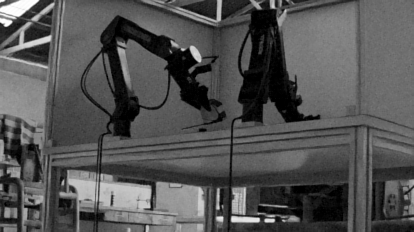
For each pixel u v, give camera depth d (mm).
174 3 3376
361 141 1888
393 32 2024
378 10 1974
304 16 3280
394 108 1987
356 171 1896
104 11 3127
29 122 5863
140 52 3258
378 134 1942
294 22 3314
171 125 3355
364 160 1878
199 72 2554
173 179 3257
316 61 3198
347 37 3105
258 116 2183
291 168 2932
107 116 3090
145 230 10904
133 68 3219
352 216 1870
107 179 15114
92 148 2620
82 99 3002
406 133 2038
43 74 17125
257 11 2359
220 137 2211
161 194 13988
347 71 3080
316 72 3189
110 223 10511
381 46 1966
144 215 10094
